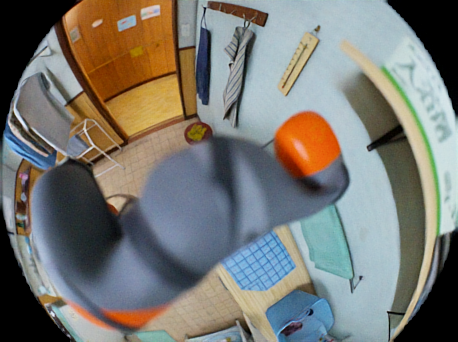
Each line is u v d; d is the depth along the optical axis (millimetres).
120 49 1072
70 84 410
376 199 232
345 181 172
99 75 1195
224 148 118
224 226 96
